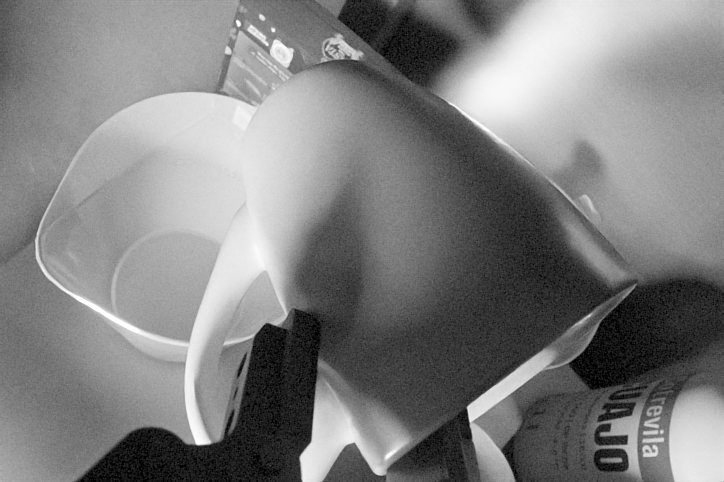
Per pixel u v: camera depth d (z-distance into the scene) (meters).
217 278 0.144
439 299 0.103
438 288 0.104
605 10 0.314
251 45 0.313
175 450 0.079
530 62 0.379
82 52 1.319
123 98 1.324
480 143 0.124
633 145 0.364
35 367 0.302
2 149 1.165
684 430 0.264
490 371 0.096
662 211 0.381
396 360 0.105
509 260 0.103
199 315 0.140
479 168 0.117
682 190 0.357
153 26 1.423
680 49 0.295
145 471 0.074
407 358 0.104
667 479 0.266
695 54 0.290
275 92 0.149
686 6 0.275
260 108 0.150
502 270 0.102
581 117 0.380
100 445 0.302
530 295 0.100
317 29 0.299
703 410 0.265
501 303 0.100
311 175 0.126
